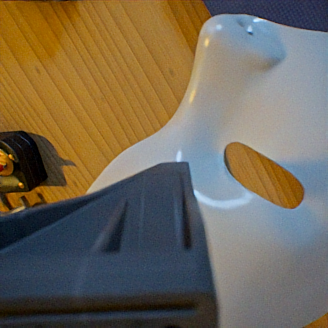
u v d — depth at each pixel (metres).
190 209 0.091
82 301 0.062
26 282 0.065
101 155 0.312
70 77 0.290
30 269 0.067
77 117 0.304
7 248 0.099
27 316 0.066
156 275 0.064
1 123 0.336
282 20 0.201
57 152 0.327
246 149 0.264
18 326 0.066
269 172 0.266
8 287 0.064
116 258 0.068
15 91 0.315
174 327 0.069
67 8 0.266
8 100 0.321
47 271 0.067
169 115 0.274
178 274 0.064
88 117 0.300
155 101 0.273
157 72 0.263
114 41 0.264
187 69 0.255
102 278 0.064
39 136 0.327
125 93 0.279
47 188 0.351
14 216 0.098
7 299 0.062
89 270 0.066
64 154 0.325
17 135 0.322
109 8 0.255
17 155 0.308
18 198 0.371
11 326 0.066
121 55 0.267
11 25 0.288
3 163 0.309
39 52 0.290
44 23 0.278
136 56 0.263
